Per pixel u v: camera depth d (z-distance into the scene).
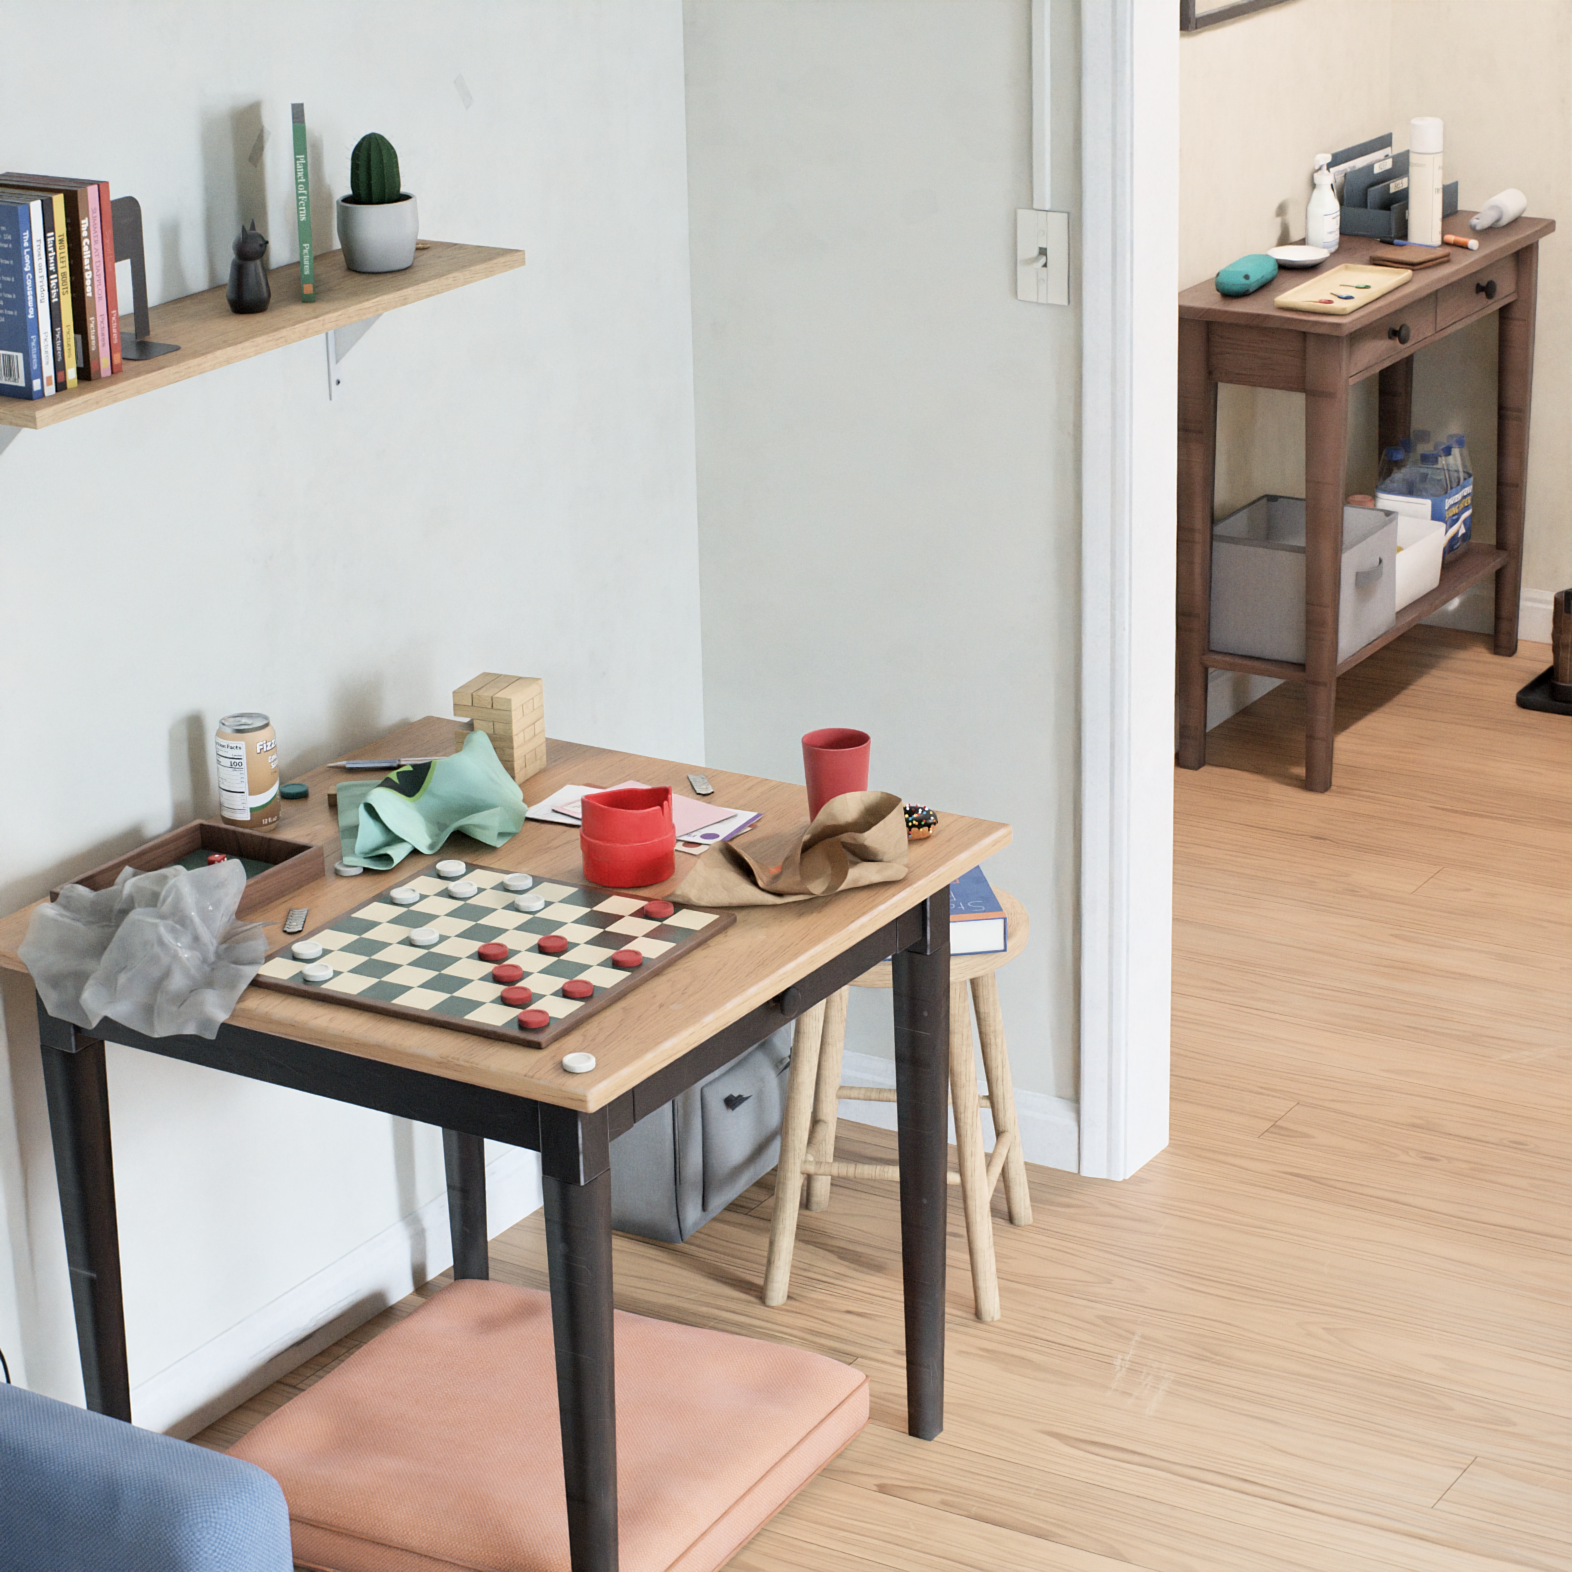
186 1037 3.891
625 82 4.771
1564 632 6.732
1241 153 6.469
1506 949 5.728
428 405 4.534
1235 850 6.140
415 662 4.594
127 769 4.175
